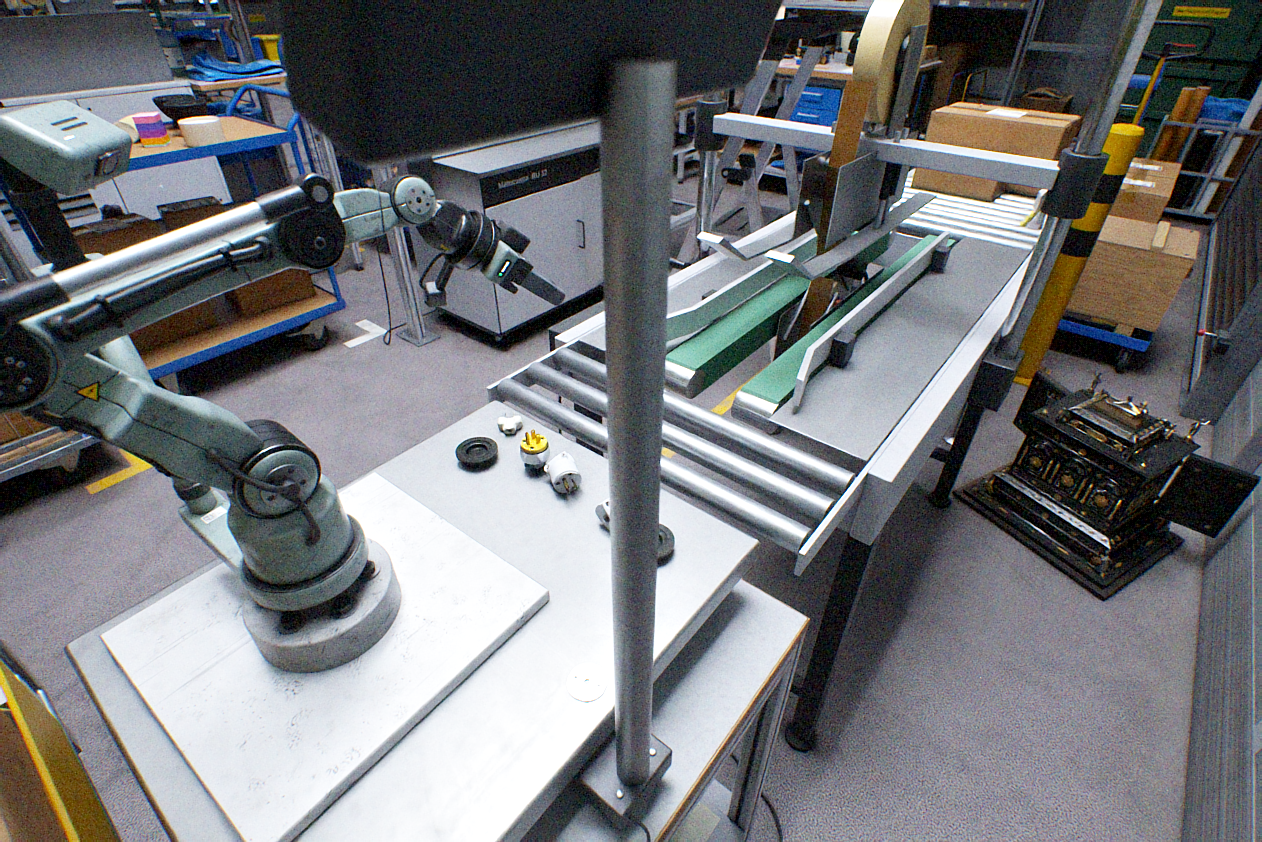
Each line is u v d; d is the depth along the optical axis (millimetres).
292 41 182
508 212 2510
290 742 554
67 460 2041
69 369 419
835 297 1319
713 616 805
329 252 476
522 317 2796
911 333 1235
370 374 2666
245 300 2629
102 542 1881
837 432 970
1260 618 1361
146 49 2629
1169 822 1278
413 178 531
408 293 2771
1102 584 1737
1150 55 3619
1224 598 1584
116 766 1354
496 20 192
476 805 530
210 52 6447
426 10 173
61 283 353
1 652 639
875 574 1803
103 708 596
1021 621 1675
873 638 1631
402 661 620
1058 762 1376
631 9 233
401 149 196
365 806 528
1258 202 2961
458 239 571
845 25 1892
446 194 2512
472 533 784
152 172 2757
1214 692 1404
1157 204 2947
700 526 797
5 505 2006
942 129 2108
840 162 1159
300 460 532
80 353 399
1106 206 2226
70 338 388
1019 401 2531
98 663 634
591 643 658
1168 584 1778
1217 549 1784
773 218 2349
